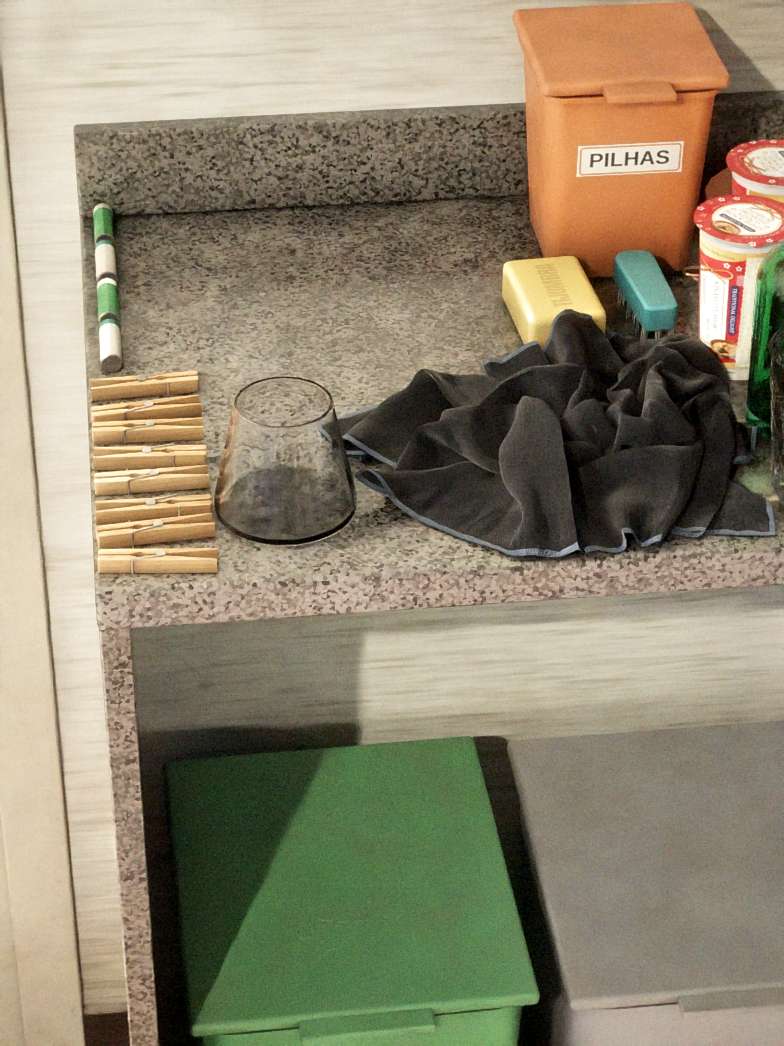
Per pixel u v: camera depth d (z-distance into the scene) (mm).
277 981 1943
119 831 1711
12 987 2402
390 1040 1947
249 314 1830
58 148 1933
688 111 1795
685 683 2291
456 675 2256
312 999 1927
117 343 1772
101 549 1573
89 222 1944
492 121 1941
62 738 2244
